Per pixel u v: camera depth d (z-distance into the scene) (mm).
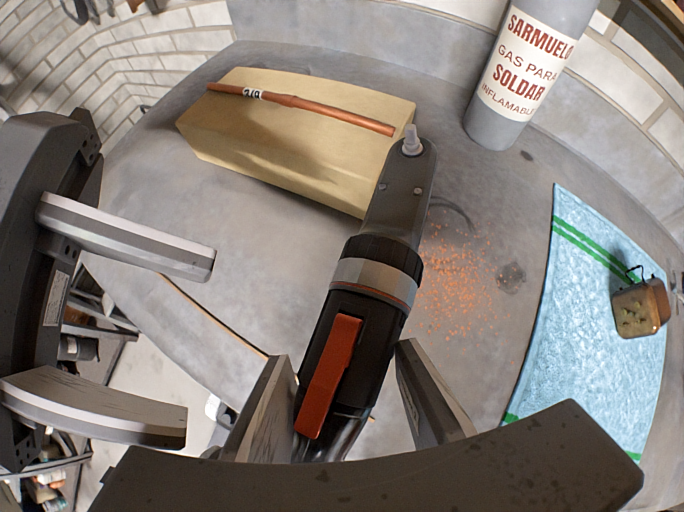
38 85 380
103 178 277
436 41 273
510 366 191
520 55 152
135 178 271
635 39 103
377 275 92
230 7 322
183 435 55
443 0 226
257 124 204
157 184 265
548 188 257
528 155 274
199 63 530
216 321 208
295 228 239
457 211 244
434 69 317
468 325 206
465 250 229
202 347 202
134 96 830
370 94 216
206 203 251
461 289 217
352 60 343
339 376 78
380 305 90
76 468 640
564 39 115
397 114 205
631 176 242
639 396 157
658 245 229
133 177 272
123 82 744
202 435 889
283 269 225
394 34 291
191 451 858
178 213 249
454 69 300
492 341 200
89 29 436
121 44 509
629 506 99
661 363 165
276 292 218
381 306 90
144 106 817
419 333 205
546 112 272
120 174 277
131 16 385
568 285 210
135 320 208
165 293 218
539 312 203
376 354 86
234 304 215
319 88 221
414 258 100
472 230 236
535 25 120
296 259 228
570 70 210
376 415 183
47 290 52
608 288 206
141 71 637
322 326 94
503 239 233
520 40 141
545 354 189
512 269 222
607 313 197
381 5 254
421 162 124
